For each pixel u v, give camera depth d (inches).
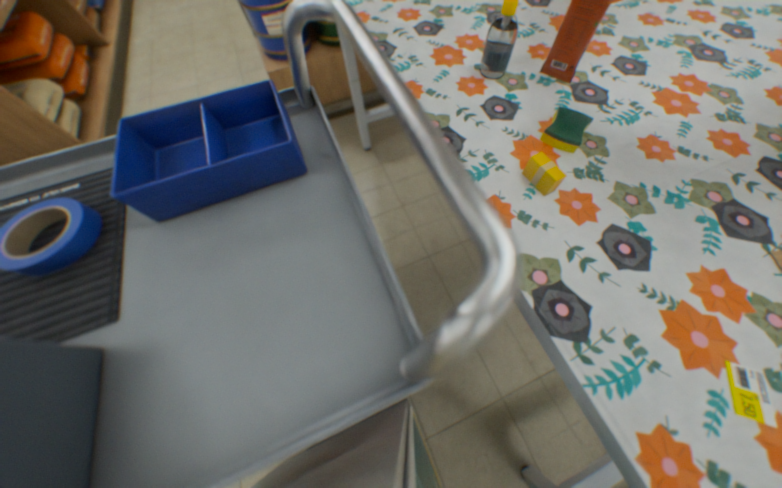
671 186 18.31
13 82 53.31
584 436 34.18
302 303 10.48
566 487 25.76
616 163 19.35
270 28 44.79
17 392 7.13
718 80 23.48
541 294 15.05
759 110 21.62
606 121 21.38
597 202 17.83
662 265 15.70
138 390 9.20
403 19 29.41
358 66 54.08
